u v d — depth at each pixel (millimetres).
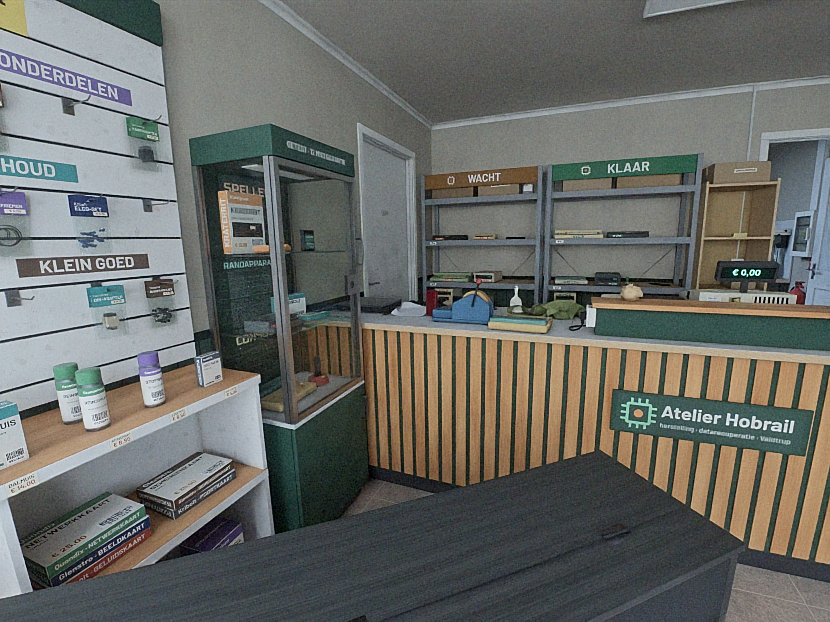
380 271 2978
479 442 1804
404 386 1907
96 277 1108
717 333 1408
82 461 825
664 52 2247
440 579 600
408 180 3317
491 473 1808
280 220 1297
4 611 537
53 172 996
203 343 1498
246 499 1440
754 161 2522
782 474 1364
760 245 2658
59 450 823
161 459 1333
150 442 1294
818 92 2579
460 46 2176
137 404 1069
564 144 3260
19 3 903
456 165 3643
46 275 996
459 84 2714
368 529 710
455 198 3296
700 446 1448
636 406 1504
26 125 937
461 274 3592
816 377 1273
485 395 1751
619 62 2383
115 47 1114
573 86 2765
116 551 962
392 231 3138
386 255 3060
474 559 637
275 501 1531
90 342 1102
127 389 1184
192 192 1418
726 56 2285
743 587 1379
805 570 1399
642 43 2144
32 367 977
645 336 1503
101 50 1080
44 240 988
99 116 1089
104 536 934
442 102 3066
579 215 3313
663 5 1731
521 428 1712
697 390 1421
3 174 903
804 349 1311
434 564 629
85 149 1069
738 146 2809
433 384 1843
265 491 1390
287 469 1472
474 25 1960
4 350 923
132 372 1218
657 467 1521
